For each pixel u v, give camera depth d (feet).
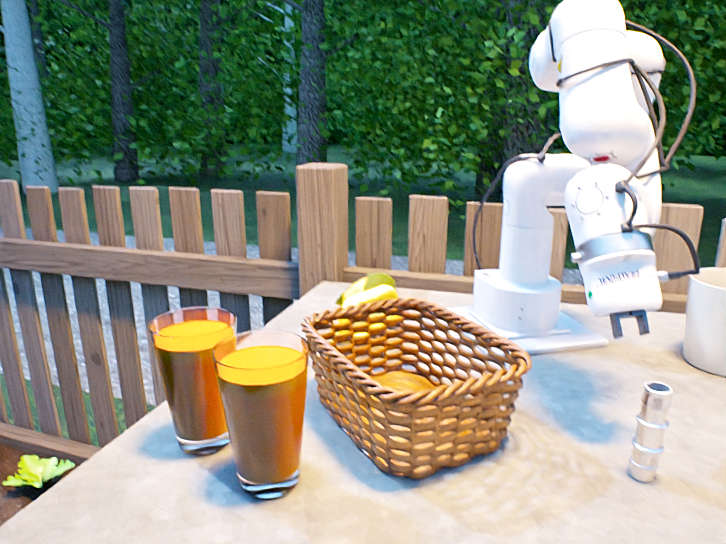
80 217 4.862
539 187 2.708
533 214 2.746
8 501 4.492
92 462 1.856
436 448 1.753
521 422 2.118
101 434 5.551
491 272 3.153
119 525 1.564
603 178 1.841
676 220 3.410
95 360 5.286
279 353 1.724
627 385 2.401
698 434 2.013
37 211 5.004
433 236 3.924
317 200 3.804
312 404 2.259
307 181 3.789
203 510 1.635
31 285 5.302
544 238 2.794
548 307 2.832
